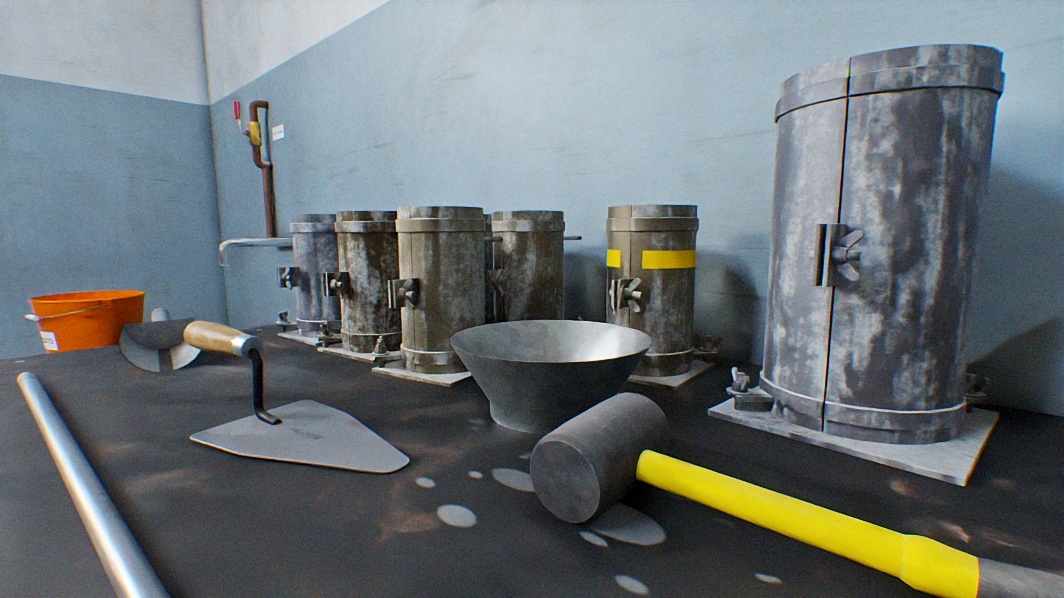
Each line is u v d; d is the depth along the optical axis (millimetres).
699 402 524
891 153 380
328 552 281
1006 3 480
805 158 424
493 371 423
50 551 283
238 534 298
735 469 376
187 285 2110
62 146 1799
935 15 516
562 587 252
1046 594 208
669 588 251
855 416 409
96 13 1832
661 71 725
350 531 300
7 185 1711
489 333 554
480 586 253
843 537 250
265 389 575
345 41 1313
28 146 1738
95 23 1833
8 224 1721
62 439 398
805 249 428
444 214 590
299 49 1496
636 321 597
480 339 539
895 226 385
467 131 1024
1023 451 404
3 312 1731
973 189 382
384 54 1197
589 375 412
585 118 824
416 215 592
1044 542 286
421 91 1114
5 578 261
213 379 615
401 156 1192
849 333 408
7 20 1677
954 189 377
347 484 356
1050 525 303
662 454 322
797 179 433
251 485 356
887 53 373
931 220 380
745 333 681
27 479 366
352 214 698
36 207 1766
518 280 731
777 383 465
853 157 393
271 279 1834
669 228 573
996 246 502
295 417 474
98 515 290
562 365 399
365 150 1300
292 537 295
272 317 1866
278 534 298
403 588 252
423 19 1084
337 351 736
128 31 1901
